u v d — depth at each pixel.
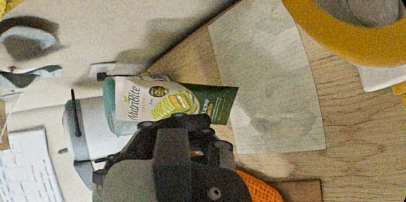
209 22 0.372
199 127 0.190
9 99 0.558
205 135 0.199
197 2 0.318
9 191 0.693
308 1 0.091
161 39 0.460
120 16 0.308
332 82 0.202
